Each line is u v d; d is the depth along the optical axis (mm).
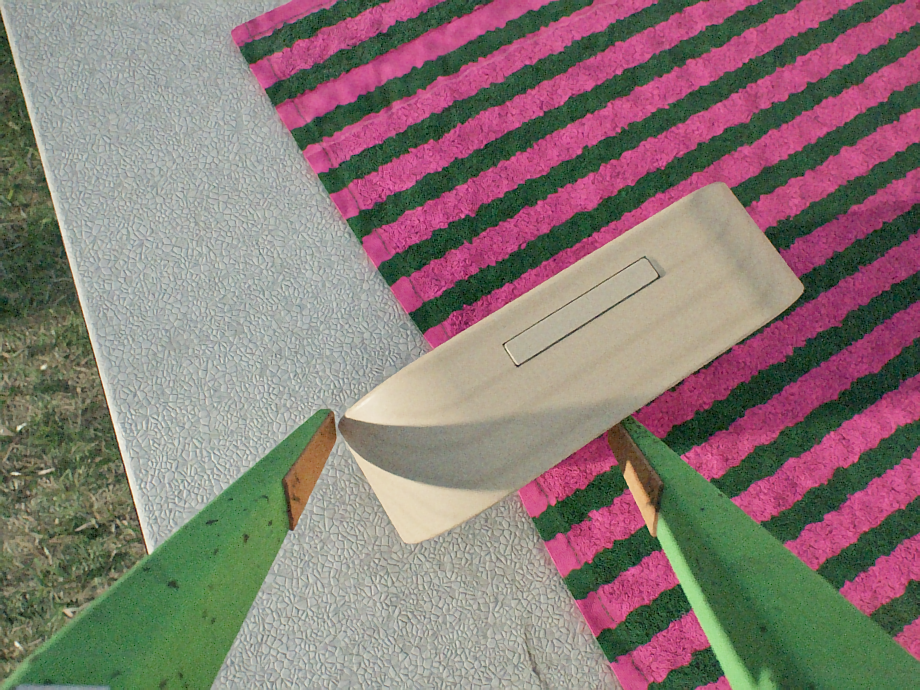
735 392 212
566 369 133
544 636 195
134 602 77
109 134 227
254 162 227
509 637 194
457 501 128
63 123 227
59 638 71
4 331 936
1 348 921
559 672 192
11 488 885
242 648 189
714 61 243
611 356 134
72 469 895
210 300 214
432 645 192
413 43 238
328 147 226
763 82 242
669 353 135
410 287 215
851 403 214
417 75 235
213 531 94
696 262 140
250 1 243
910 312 223
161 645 71
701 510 100
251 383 208
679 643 192
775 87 242
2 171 995
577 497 201
